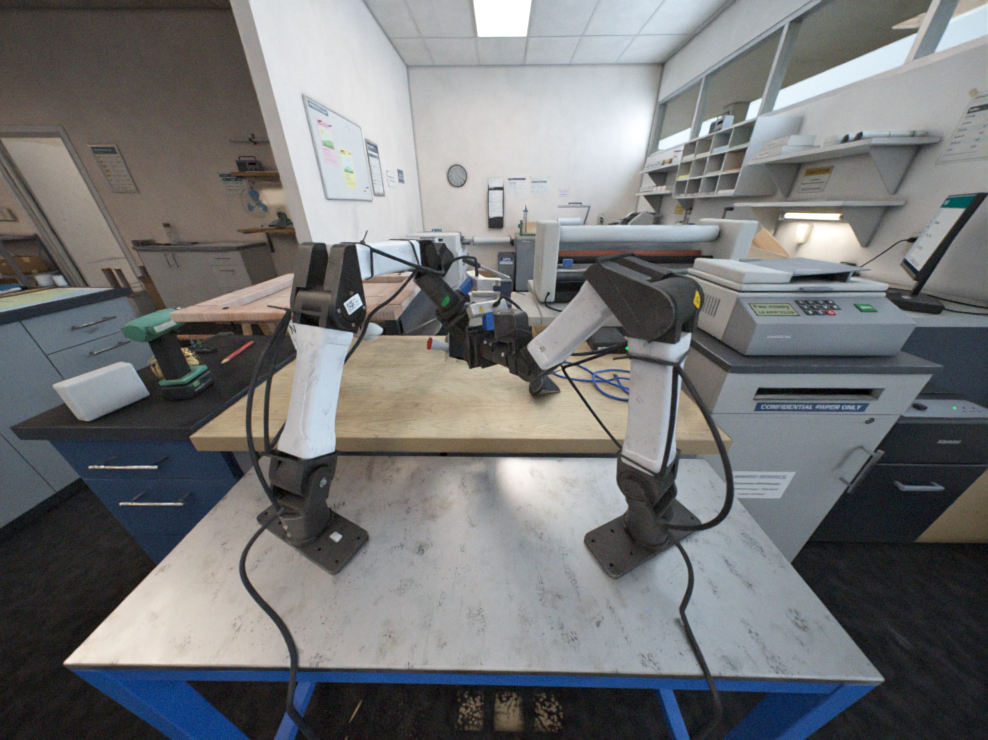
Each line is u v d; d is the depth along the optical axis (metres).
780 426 0.875
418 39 3.504
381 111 3.295
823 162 2.088
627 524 0.493
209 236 3.919
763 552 0.478
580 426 0.704
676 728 0.718
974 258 1.429
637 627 0.393
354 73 2.687
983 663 0.979
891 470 1.080
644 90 4.241
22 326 1.344
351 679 0.380
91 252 4.352
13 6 2.980
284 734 0.713
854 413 0.849
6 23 3.055
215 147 3.485
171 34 3.066
